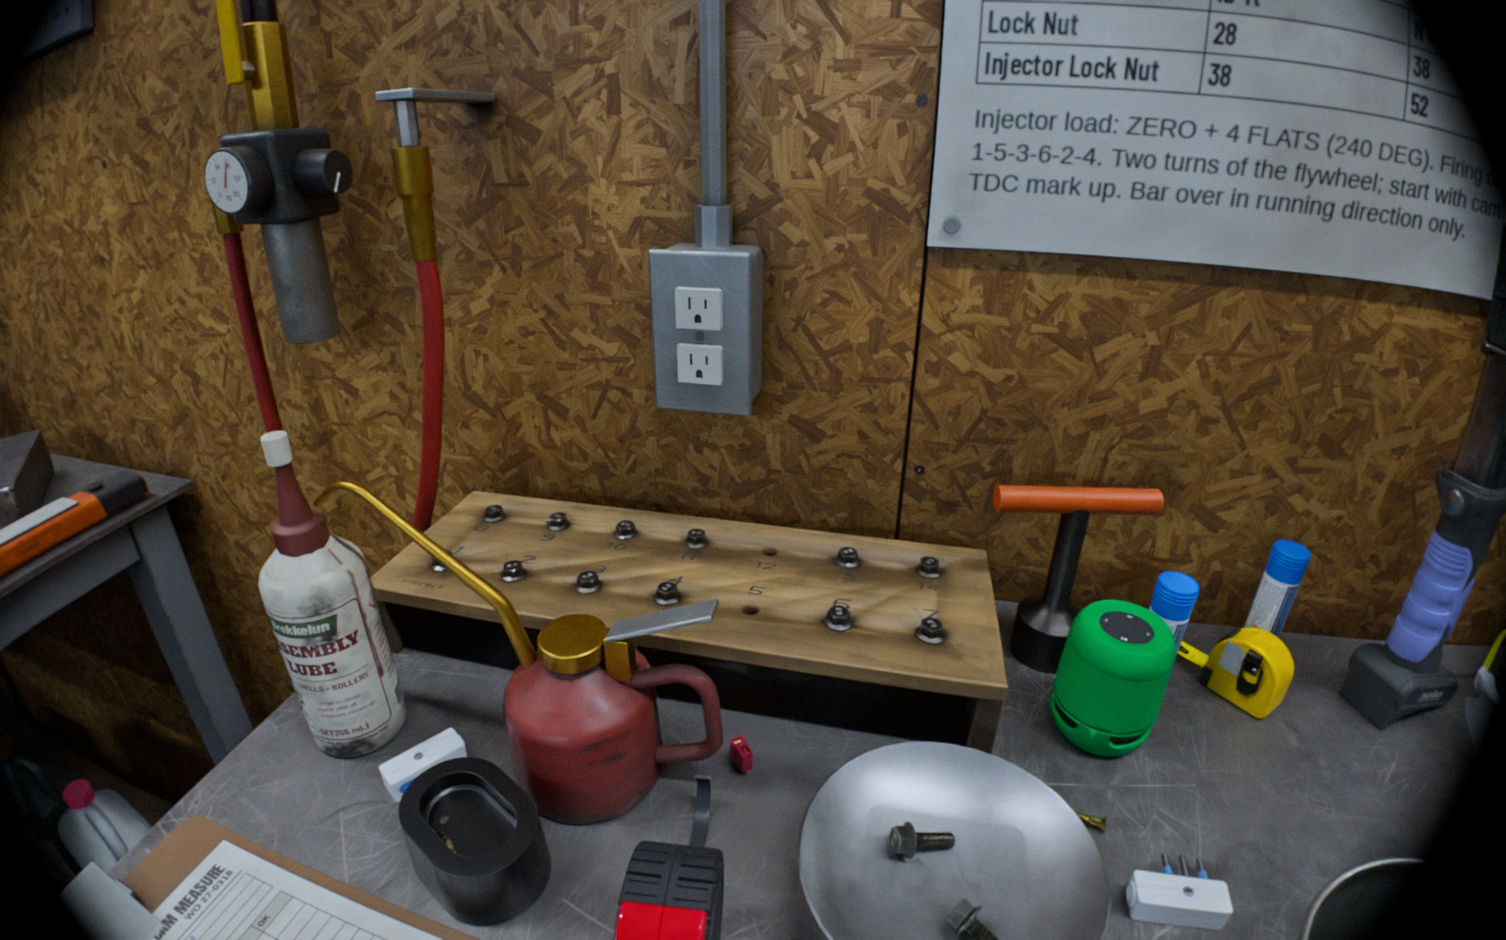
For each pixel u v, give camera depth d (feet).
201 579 2.811
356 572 1.289
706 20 1.447
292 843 1.180
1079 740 1.364
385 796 1.292
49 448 2.797
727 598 1.552
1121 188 1.422
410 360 2.072
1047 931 1.001
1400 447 1.466
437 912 1.081
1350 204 1.305
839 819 1.183
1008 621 1.786
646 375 1.894
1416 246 1.291
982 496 1.787
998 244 1.532
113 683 3.484
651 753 1.296
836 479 1.873
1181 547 1.704
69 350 2.498
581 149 1.695
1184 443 1.605
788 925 1.075
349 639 1.287
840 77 1.491
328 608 1.239
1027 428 1.690
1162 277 1.480
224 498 2.556
